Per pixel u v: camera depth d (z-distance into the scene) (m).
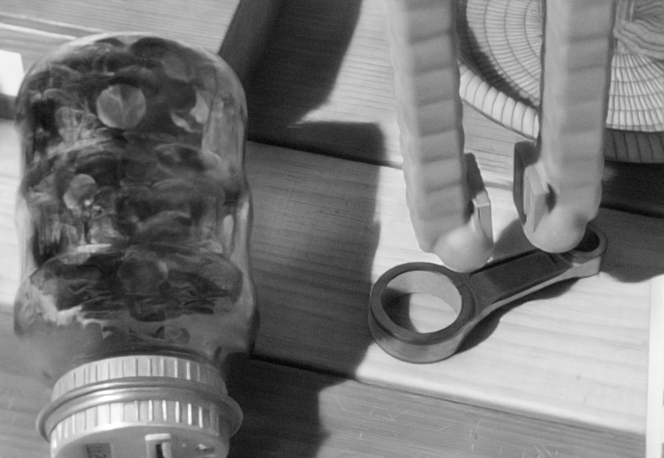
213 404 0.836
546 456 0.908
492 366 0.944
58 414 0.832
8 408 0.920
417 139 0.848
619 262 0.991
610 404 0.930
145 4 0.990
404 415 0.922
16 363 0.939
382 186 1.023
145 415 0.817
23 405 0.922
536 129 0.994
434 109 0.835
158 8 0.988
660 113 1.053
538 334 0.958
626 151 0.986
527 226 0.918
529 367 0.944
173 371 0.831
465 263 0.905
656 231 1.006
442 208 0.887
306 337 0.953
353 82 1.076
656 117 1.051
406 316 0.964
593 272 0.981
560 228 0.905
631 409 0.928
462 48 1.078
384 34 1.103
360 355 0.946
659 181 1.030
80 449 0.834
